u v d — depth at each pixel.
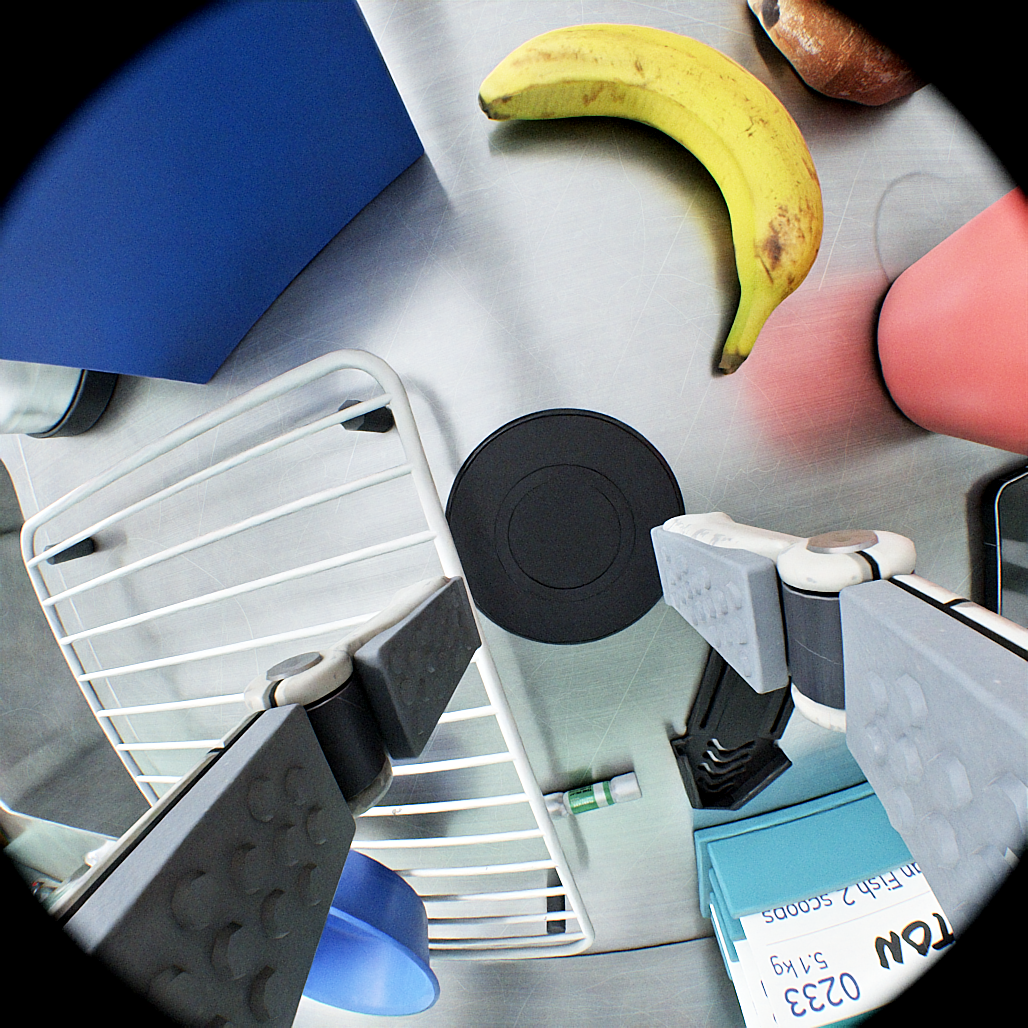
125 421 0.172
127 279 0.094
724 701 0.168
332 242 0.146
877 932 0.117
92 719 0.467
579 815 0.195
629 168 0.131
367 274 0.148
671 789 0.187
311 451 0.166
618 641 0.172
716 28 0.112
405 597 0.063
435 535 0.136
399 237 0.144
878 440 0.143
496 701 0.148
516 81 0.109
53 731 0.407
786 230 0.110
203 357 0.148
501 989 0.213
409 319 0.151
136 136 0.064
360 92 0.095
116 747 0.184
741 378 0.144
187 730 0.212
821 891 0.137
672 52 0.095
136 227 0.083
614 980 0.204
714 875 0.183
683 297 0.140
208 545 0.181
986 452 0.137
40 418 0.143
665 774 0.185
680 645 0.169
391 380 0.127
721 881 0.160
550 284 0.144
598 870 0.204
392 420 0.160
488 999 0.208
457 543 0.160
